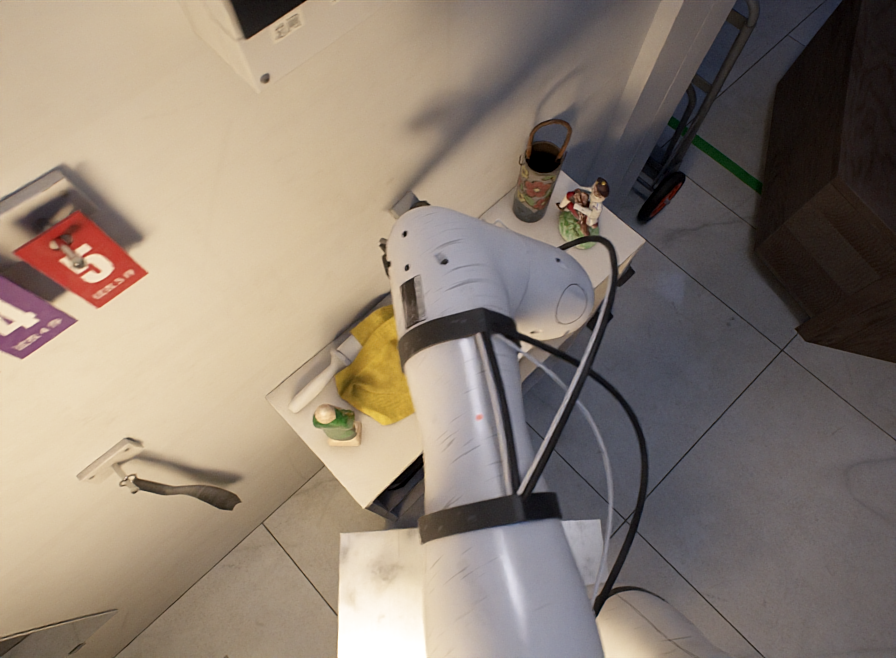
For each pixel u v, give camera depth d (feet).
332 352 3.501
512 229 3.992
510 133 3.424
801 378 6.428
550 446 1.315
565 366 6.419
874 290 5.499
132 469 3.043
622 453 6.117
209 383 2.960
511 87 3.028
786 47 7.932
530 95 3.259
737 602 5.681
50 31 1.322
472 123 2.993
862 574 5.795
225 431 3.542
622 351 6.490
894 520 5.967
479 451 1.401
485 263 1.617
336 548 5.758
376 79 2.200
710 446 6.163
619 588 2.472
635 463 6.086
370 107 2.291
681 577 5.740
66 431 2.400
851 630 5.636
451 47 2.403
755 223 7.054
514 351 1.579
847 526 5.934
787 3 8.172
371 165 2.585
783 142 6.618
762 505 5.979
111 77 1.477
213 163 1.913
